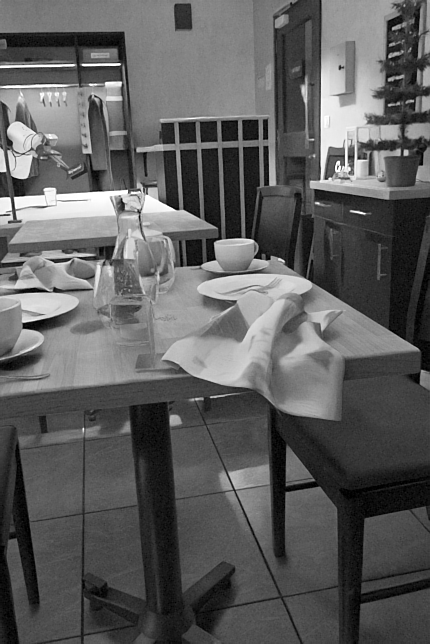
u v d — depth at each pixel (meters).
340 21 3.912
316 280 3.707
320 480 1.165
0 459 1.139
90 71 5.624
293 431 1.292
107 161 5.518
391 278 2.761
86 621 1.352
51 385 0.723
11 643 0.963
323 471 1.144
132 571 1.507
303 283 1.100
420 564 1.484
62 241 1.974
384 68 2.740
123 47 5.091
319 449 1.141
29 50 5.473
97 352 0.835
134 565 1.528
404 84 2.751
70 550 1.597
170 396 0.743
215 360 0.765
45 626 1.343
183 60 5.776
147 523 1.152
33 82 5.551
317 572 1.473
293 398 0.745
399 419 1.231
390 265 2.749
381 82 3.462
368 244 2.949
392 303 2.797
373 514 1.070
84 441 2.202
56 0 5.420
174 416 2.371
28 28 5.434
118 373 0.752
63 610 1.388
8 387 0.723
